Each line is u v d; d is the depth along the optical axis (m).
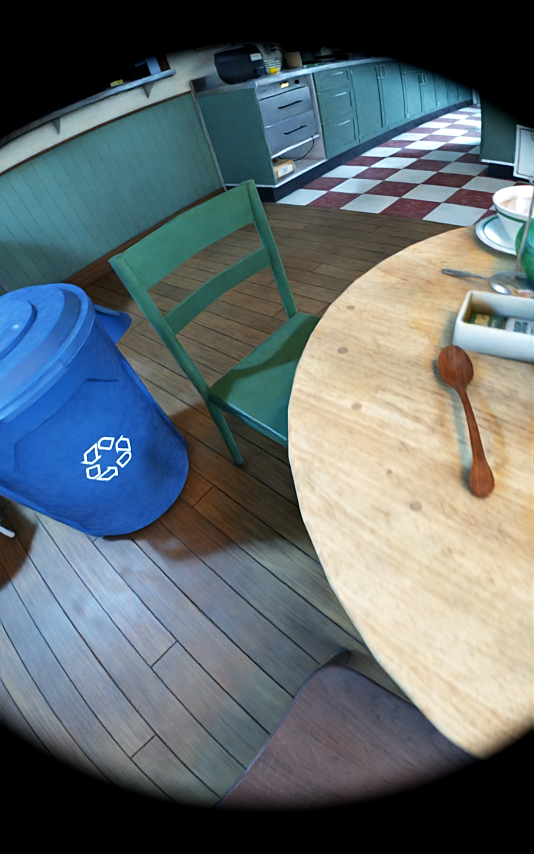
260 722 0.809
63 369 0.693
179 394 1.596
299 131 2.501
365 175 2.759
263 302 1.891
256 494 1.207
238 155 2.577
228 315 1.888
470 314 0.442
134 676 0.933
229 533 1.143
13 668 0.999
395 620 0.273
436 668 0.246
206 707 0.853
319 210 2.478
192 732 0.820
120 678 0.936
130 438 0.974
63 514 1.025
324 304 1.765
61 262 2.350
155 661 0.949
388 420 0.390
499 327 0.417
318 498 0.352
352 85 2.532
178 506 1.245
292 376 0.867
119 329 1.004
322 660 0.871
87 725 0.865
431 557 0.296
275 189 2.676
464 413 0.374
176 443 1.251
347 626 0.909
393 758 0.402
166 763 0.778
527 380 0.380
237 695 0.858
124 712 0.876
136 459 1.015
